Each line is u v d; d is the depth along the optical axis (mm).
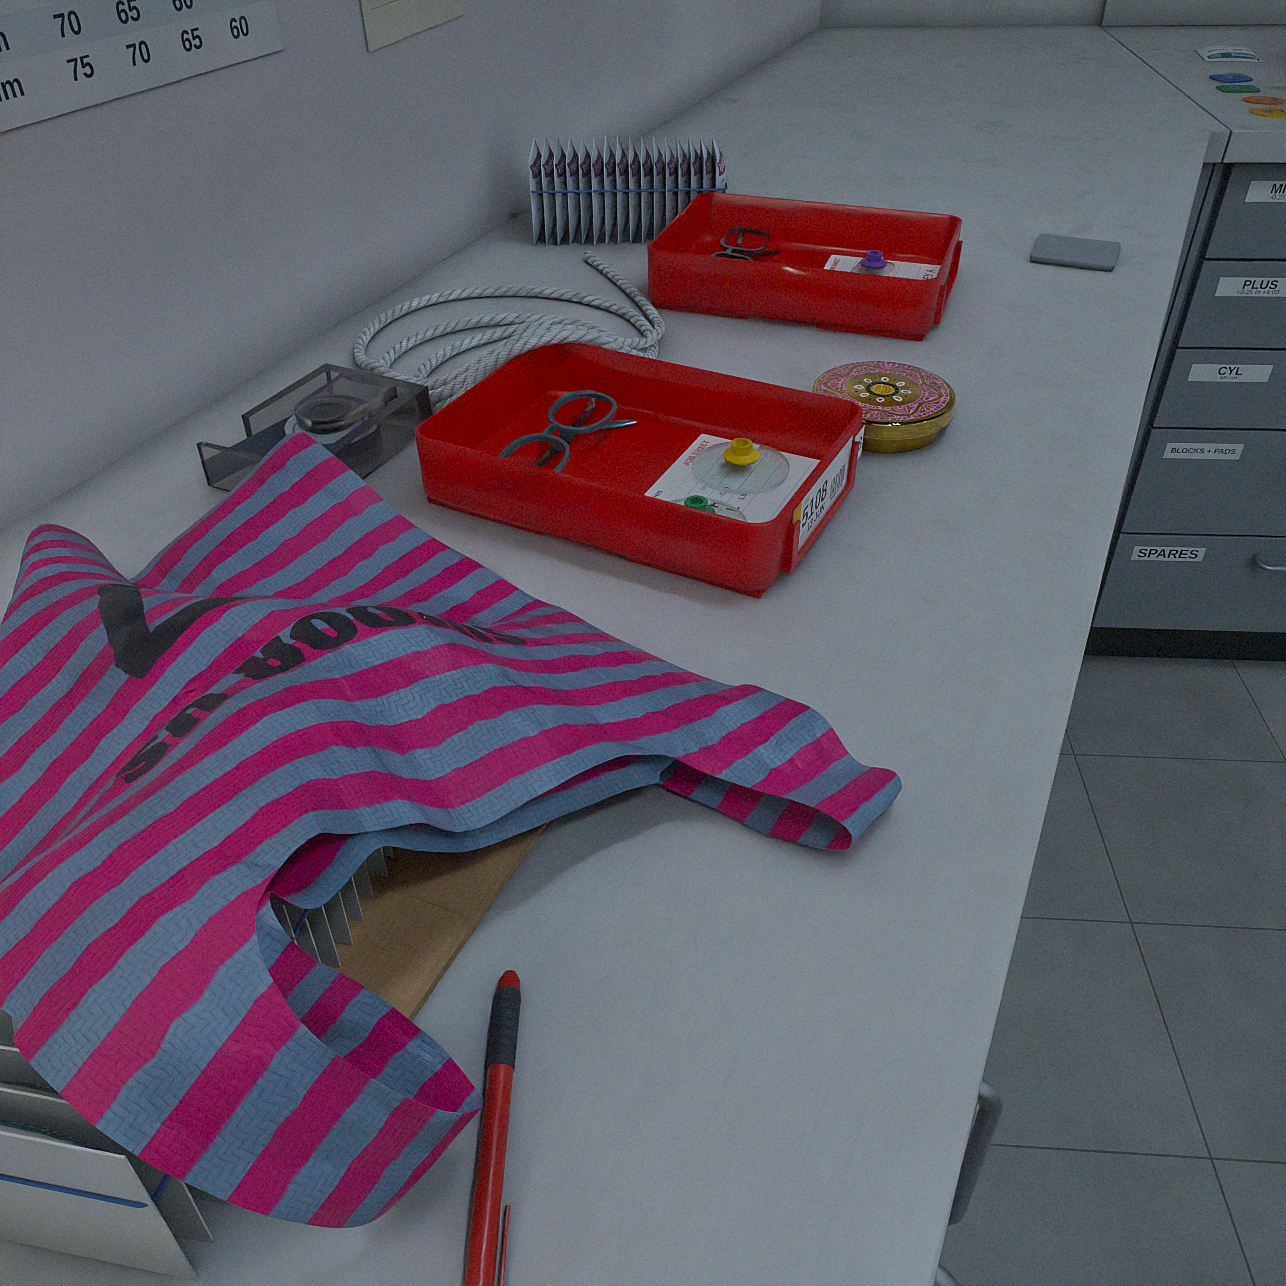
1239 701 1908
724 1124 403
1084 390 849
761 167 1301
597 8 1228
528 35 1119
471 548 694
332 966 450
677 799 527
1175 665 1983
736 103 1529
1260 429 1658
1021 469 759
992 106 1496
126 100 721
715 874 492
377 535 681
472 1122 405
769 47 1729
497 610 639
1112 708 1898
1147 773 1779
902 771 539
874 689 586
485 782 446
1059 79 1605
